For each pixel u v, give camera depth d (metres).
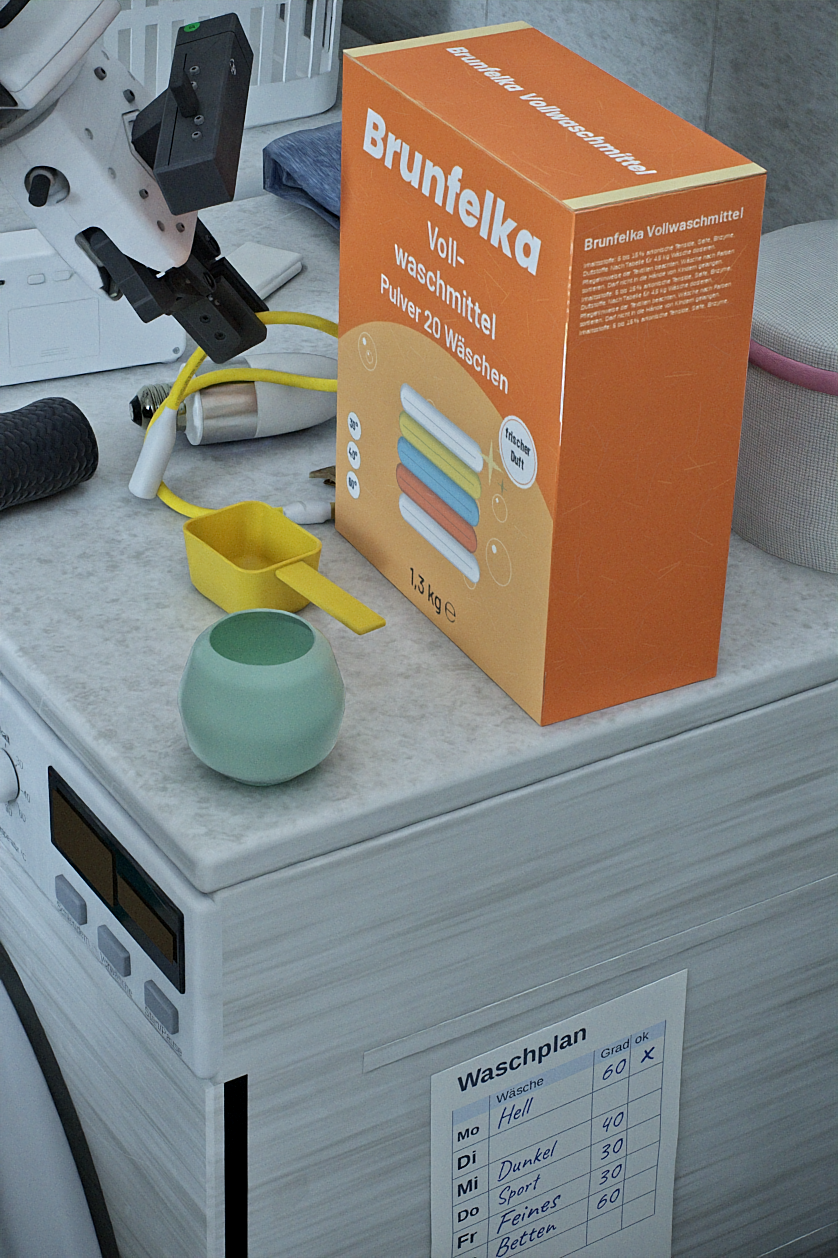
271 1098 1.280
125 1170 1.376
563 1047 1.373
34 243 1.524
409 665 1.322
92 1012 1.358
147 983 1.265
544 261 1.180
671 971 1.392
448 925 1.290
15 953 1.433
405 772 1.247
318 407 1.492
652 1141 1.445
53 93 1.279
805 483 1.383
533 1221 1.424
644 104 1.250
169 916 1.224
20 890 1.402
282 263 1.673
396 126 1.268
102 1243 1.464
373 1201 1.352
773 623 1.363
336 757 1.256
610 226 1.163
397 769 1.249
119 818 1.256
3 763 1.347
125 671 1.310
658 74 1.806
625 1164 1.442
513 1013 1.342
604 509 1.236
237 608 1.340
